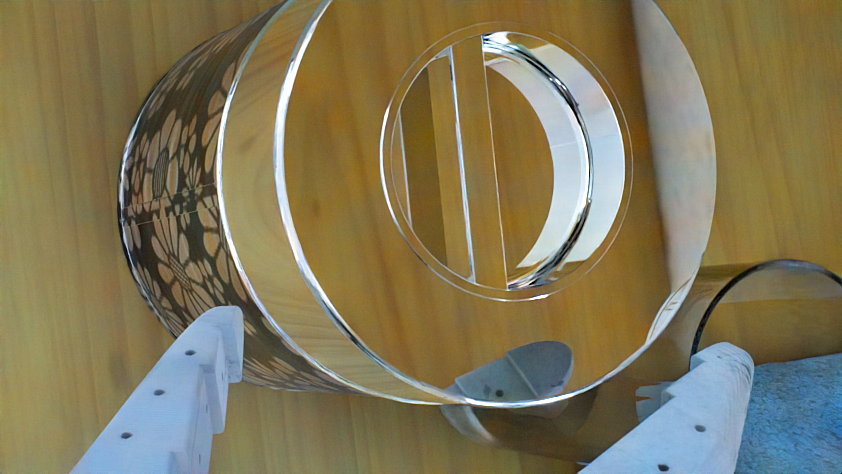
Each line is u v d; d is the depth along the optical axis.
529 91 0.290
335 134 0.263
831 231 0.420
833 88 0.423
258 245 0.273
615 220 0.281
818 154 0.420
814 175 0.419
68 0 0.347
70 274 0.345
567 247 0.290
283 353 0.300
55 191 0.344
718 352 0.252
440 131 0.283
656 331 0.284
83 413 0.344
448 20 0.271
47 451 0.341
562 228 0.291
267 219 0.265
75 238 0.345
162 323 0.350
